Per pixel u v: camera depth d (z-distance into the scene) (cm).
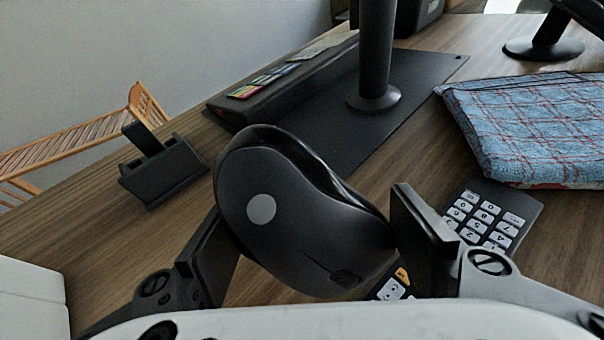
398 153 26.8
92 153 118.2
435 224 7.2
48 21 89.1
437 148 26.0
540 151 19.6
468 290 5.3
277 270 8.9
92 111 110.6
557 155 18.9
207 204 27.7
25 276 20.1
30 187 96.0
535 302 5.3
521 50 35.1
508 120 22.9
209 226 9.0
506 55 36.5
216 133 39.1
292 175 7.9
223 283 9.2
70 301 22.5
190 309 7.4
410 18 47.8
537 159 19.0
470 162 23.7
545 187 19.6
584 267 15.7
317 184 8.0
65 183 38.4
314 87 38.3
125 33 106.0
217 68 142.5
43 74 94.4
